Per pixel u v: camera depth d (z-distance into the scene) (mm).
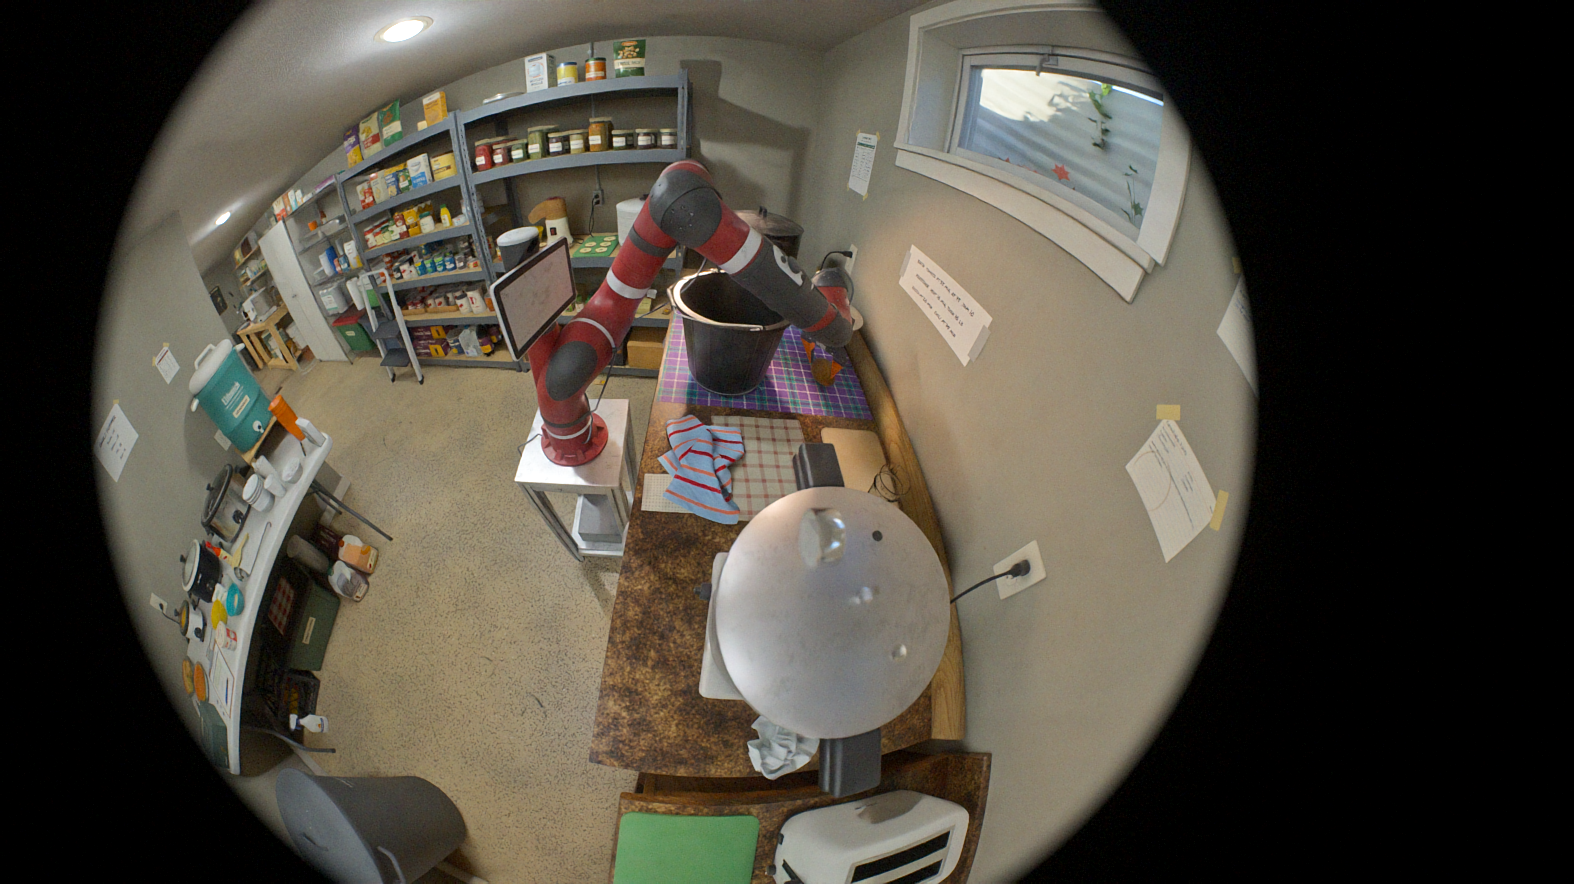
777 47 998
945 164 475
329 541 1137
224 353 465
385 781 334
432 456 1766
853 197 1044
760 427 863
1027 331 349
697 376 930
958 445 544
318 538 1126
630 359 2151
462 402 2098
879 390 874
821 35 745
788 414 900
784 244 1053
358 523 1371
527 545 1442
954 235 523
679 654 495
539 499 939
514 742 785
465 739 738
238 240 1330
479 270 1712
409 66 610
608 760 344
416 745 633
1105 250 142
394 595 1139
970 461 499
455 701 857
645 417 2028
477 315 1976
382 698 740
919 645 245
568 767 743
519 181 1692
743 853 175
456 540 1414
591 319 709
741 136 1436
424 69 723
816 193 1469
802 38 838
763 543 362
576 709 937
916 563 314
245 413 604
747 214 1100
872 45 572
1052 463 285
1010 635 270
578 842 468
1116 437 160
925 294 671
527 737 813
